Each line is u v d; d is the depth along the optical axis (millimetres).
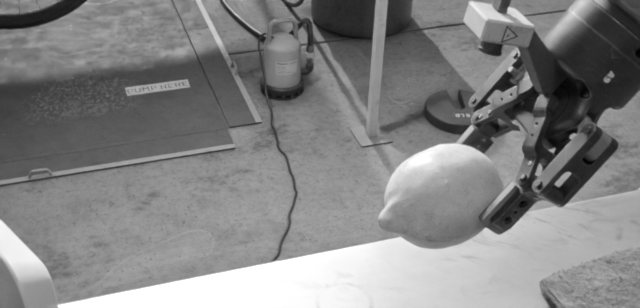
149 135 2636
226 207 2376
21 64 2954
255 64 3008
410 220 634
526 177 611
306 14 3328
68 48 3053
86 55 3017
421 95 2877
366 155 2593
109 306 822
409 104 2830
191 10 3312
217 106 2779
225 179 2477
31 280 530
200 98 2815
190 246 2244
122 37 3129
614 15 599
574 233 929
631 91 612
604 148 588
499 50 608
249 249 2242
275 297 838
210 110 2759
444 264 883
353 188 2462
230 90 2855
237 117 2726
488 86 700
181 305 826
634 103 2878
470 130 693
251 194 2425
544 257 896
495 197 644
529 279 869
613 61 596
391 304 835
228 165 2531
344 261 882
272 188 2450
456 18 3339
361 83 2927
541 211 957
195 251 2229
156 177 2475
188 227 2304
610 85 603
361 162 2563
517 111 657
